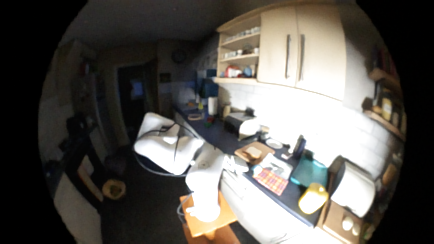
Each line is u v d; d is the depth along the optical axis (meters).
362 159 0.315
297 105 0.796
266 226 0.551
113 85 1.475
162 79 1.957
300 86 0.494
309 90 0.455
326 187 0.478
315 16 0.225
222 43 1.011
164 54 1.745
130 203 0.907
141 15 0.606
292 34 0.408
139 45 1.478
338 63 0.263
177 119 2.077
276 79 0.612
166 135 0.458
